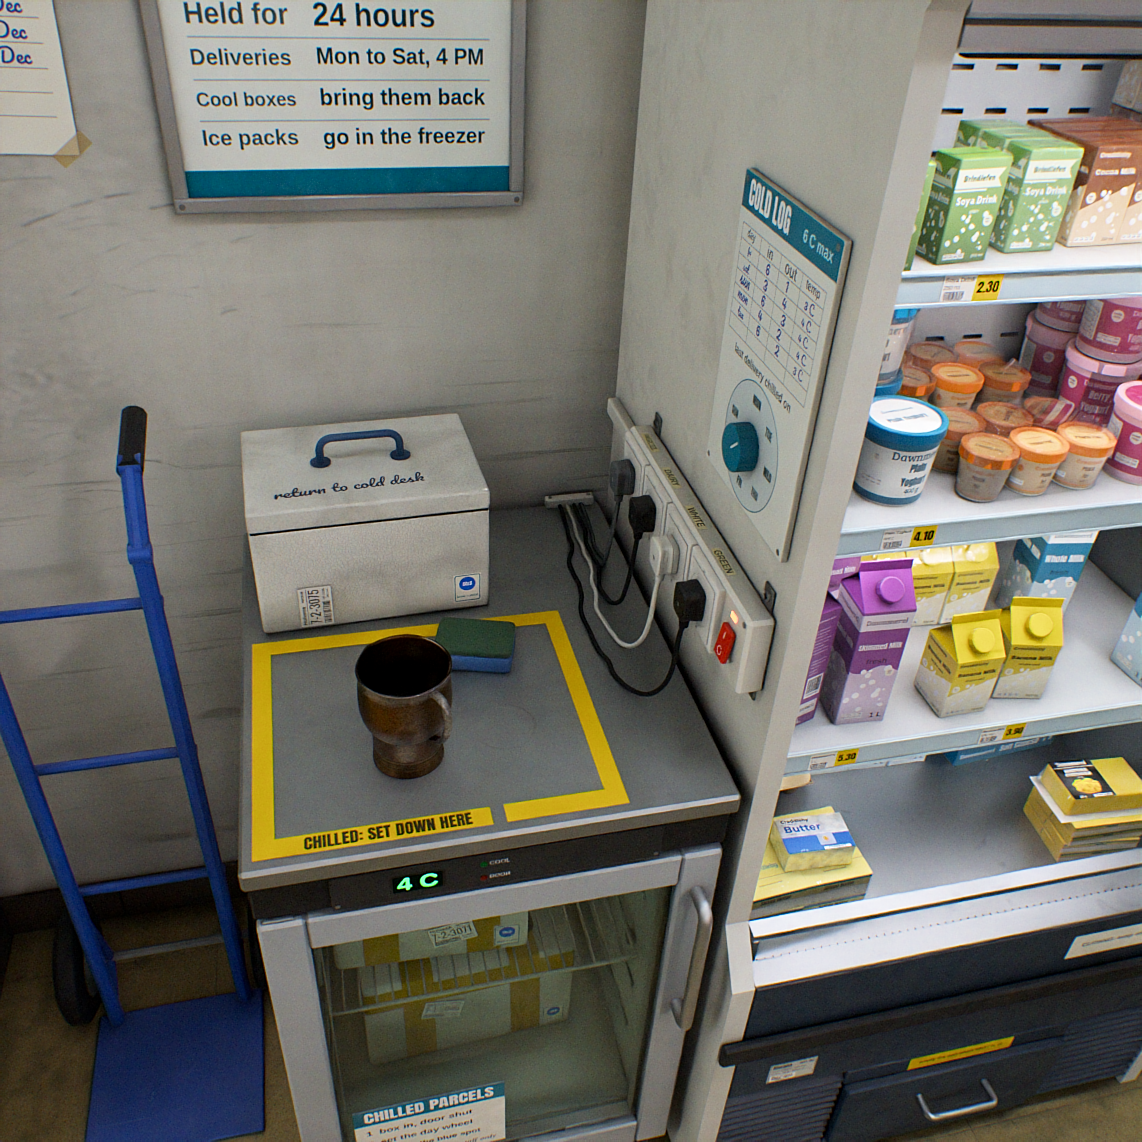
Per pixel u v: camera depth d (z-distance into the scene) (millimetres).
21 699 1638
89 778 1763
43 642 1588
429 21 1217
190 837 1898
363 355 1444
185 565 1569
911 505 1204
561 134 1335
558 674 1284
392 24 1210
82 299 1313
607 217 1412
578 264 1441
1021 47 742
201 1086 1707
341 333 1418
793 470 949
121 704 1689
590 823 1101
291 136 1253
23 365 1342
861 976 1336
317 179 1288
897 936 1358
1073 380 1355
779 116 923
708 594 1109
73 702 1665
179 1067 1730
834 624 1262
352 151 1279
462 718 1214
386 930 1132
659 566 1191
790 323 925
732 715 1187
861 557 1402
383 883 1086
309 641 1311
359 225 1341
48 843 1503
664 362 1292
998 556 1686
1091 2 724
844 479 919
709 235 1109
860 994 1363
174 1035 1774
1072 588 1489
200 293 1343
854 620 1267
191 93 1202
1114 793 1546
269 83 1215
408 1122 1392
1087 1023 1592
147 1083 1706
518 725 1209
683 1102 1549
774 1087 1460
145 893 1941
